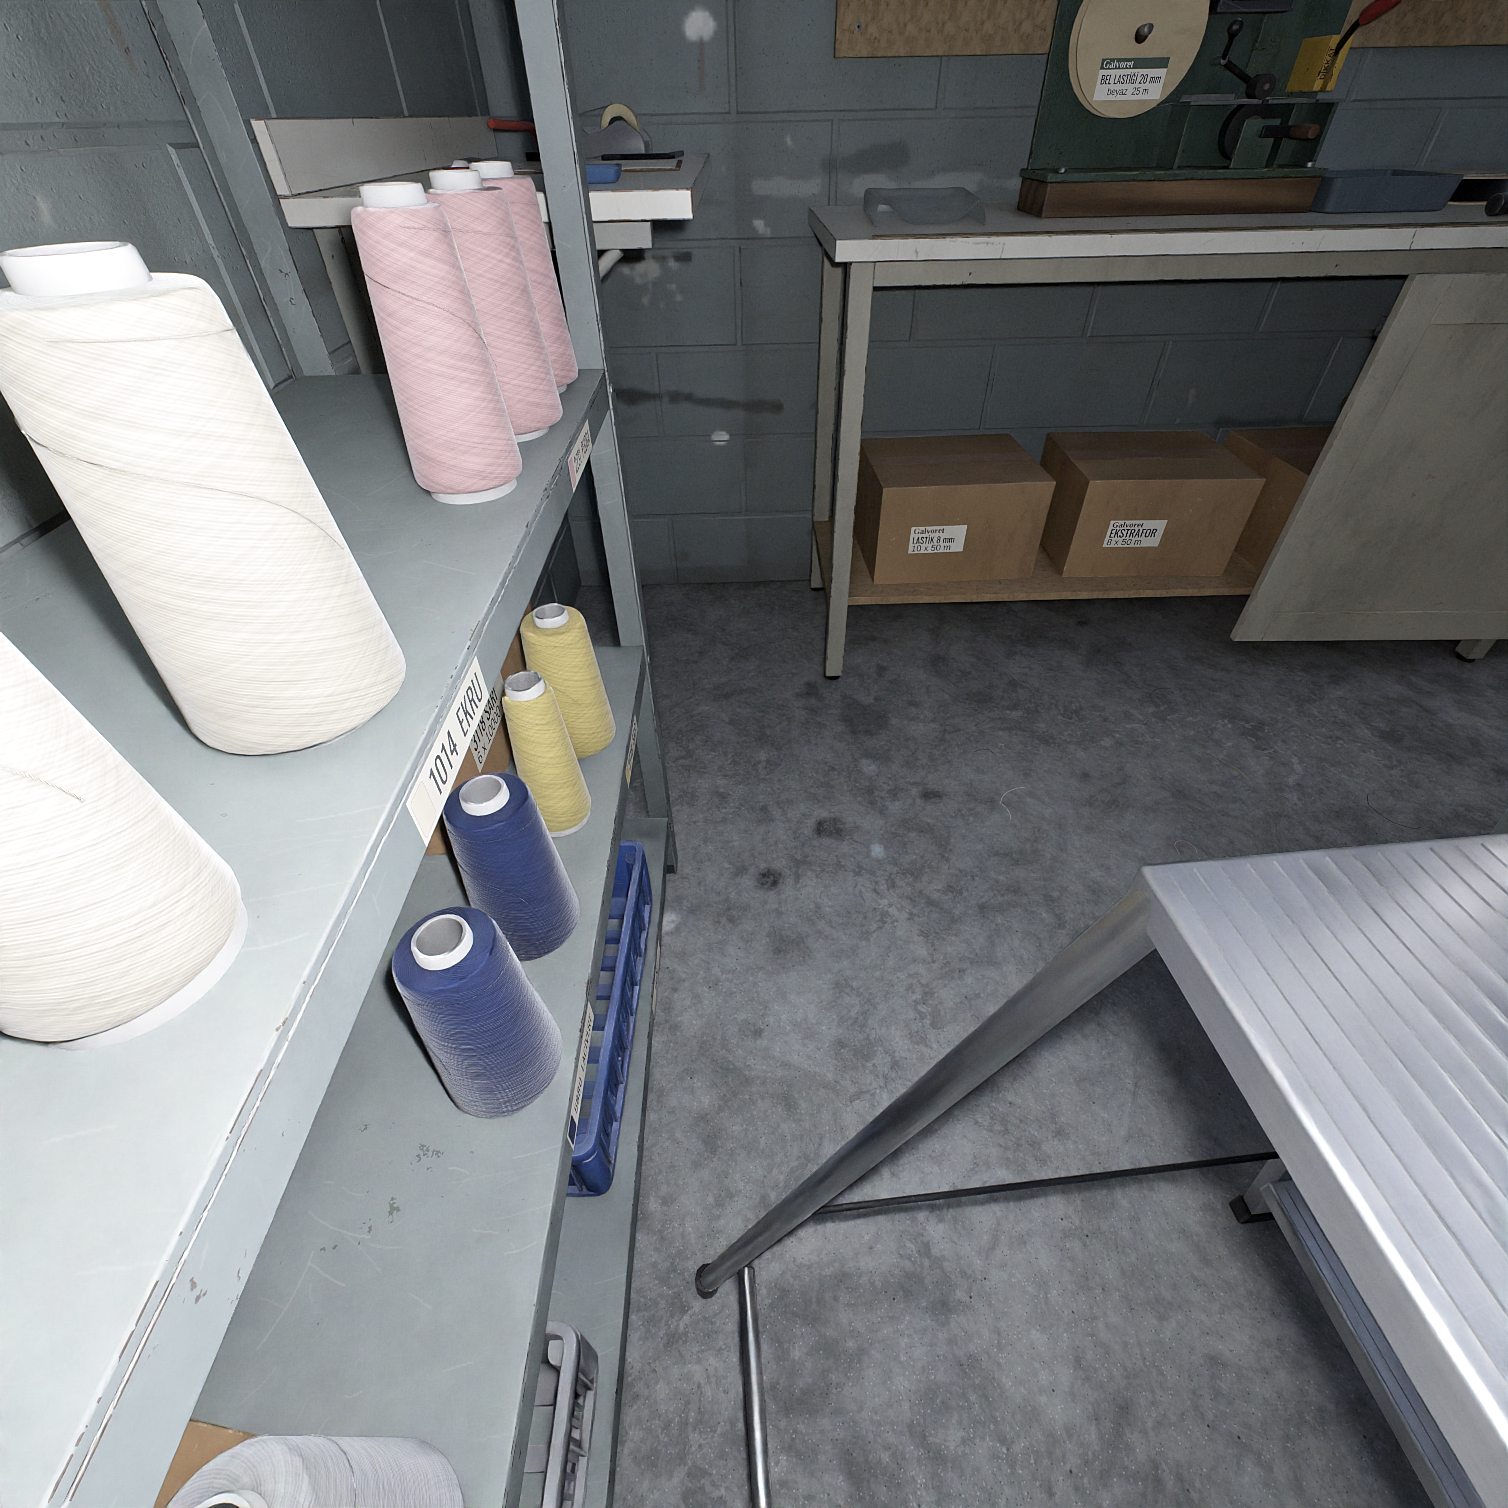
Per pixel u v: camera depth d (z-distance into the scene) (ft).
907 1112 1.422
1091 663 5.684
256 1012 0.695
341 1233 1.518
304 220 2.428
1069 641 5.923
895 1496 2.285
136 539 0.753
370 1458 1.017
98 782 0.596
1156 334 5.457
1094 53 3.779
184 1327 0.561
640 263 5.076
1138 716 5.183
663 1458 2.358
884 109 4.571
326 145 2.593
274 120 2.302
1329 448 4.292
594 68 4.410
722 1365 2.531
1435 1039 0.756
